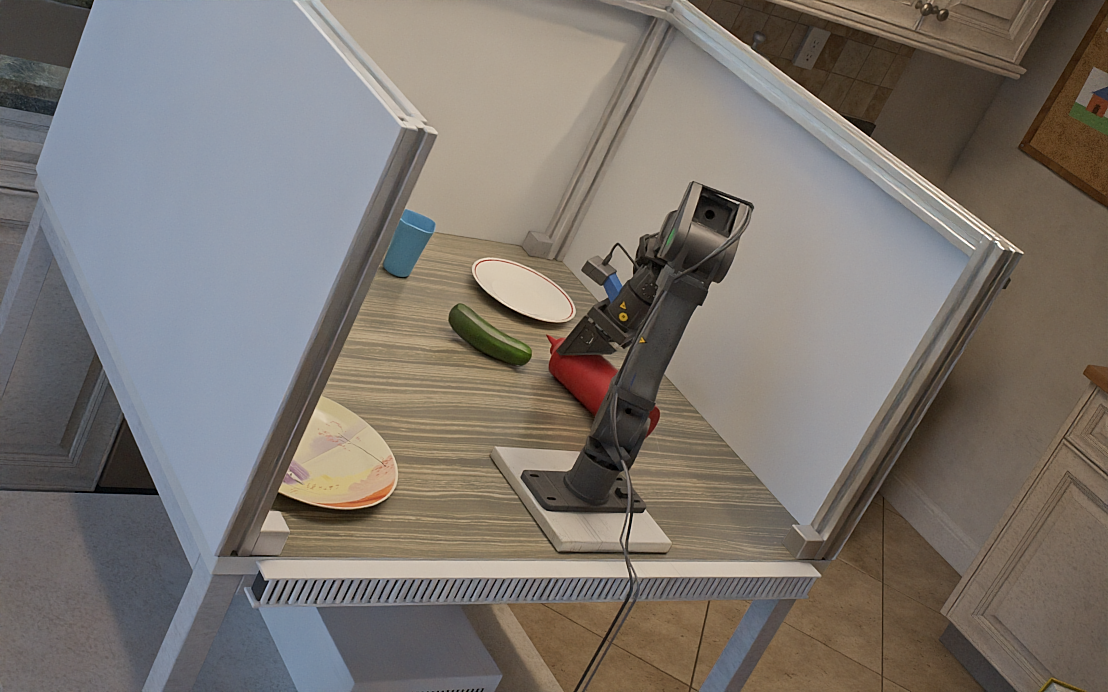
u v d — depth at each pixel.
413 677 2.365
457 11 2.551
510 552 1.941
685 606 3.576
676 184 2.684
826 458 2.323
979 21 3.779
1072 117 4.261
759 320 2.476
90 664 2.291
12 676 2.206
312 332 1.586
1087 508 3.583
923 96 4.349
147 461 1.897
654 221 2.716
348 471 1.937
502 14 2.597
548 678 2.724
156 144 1.981
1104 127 4.174
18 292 2.380
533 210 2.862
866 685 3.597
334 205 1.586
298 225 1.642
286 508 1.824
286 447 1.654
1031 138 4.352
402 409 2.152
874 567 4.150
